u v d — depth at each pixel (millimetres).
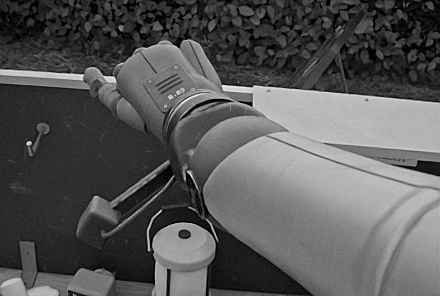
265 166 364
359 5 3333
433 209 223
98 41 3793
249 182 369
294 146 367
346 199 280
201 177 440
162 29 3416
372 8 3340
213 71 584
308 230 295
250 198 362
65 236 1060
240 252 1063
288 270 329
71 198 1024
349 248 259
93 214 474
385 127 894
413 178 268
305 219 301
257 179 362
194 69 580
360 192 277
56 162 994
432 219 218
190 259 937
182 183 477
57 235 1059
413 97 3447
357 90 3459
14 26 3408
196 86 558
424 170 982
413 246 217
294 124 885
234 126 444
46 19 3399
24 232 1059
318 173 318
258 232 353
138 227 1046
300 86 2263
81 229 480
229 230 415
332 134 876
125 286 1091
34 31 3427
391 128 894
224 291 1100
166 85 562
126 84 583
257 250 378
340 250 265
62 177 1006
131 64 591
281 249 325
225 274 1086
